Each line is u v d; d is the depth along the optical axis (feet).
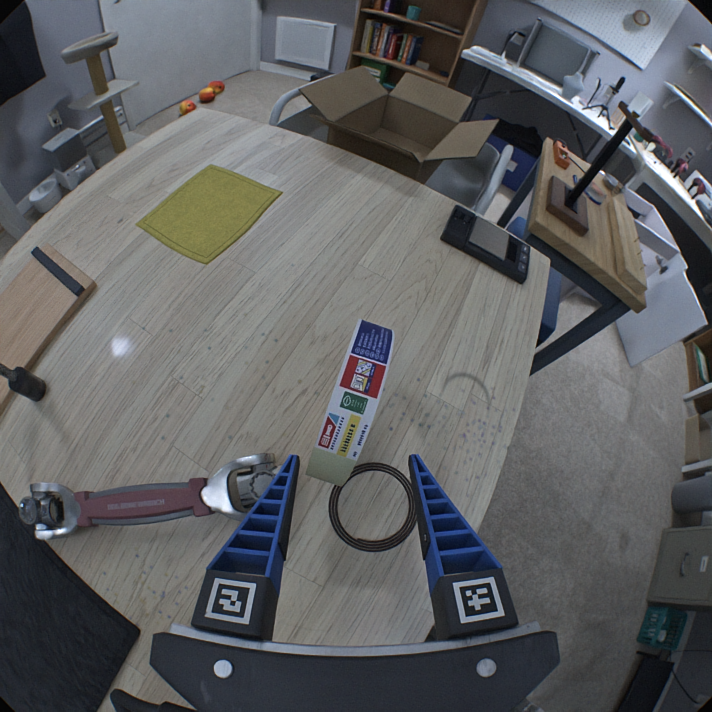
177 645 0.205
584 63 3.719
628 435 4.010
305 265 1.100
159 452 0.773
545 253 1.683
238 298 1.004
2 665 0.306
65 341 0.831
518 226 2.779
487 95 4.794
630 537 3.314
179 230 1.080
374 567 0.751
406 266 1.175
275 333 0.976
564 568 3.054
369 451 0.880
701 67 2.132
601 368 4.427
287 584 0.698
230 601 0.273
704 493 3.000
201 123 1.429
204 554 0.690
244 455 0.817
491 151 2.040
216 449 0.809
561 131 5.349
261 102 6.090
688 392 4.781
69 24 2.120
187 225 1.095
